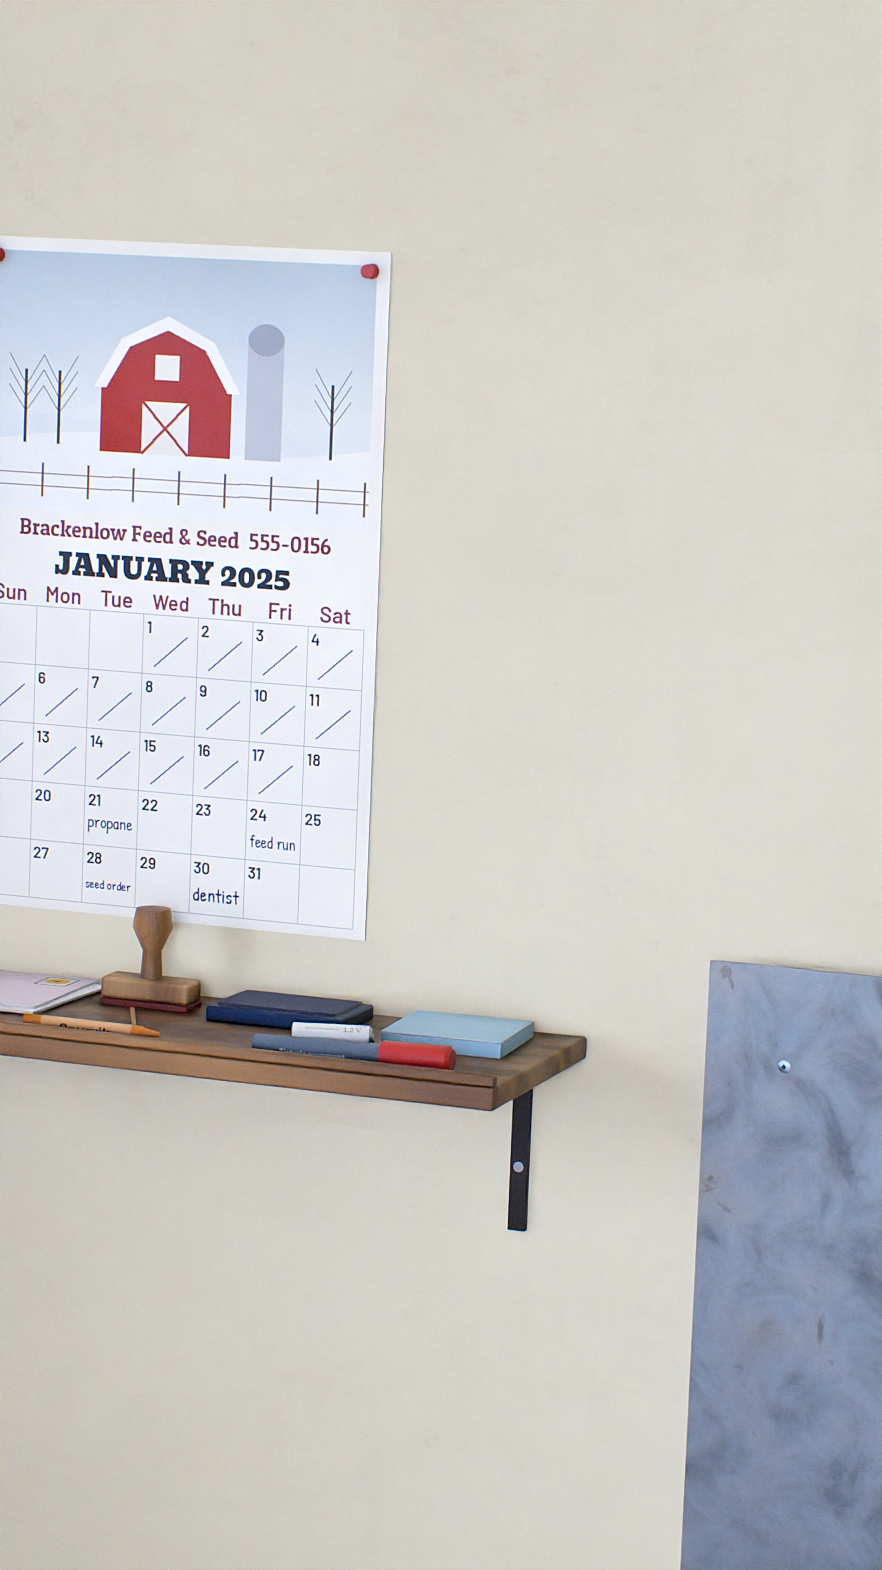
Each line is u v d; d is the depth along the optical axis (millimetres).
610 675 2558
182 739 2656
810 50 2473
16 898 2708
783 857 2533
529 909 2592
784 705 2523
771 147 2487
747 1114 2525
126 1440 2726
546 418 2553
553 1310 2616
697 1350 2553
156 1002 2618
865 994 2492
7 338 2666
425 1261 2642
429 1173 2634
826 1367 2526
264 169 2597
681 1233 2582
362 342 2586
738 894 2546
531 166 2539
